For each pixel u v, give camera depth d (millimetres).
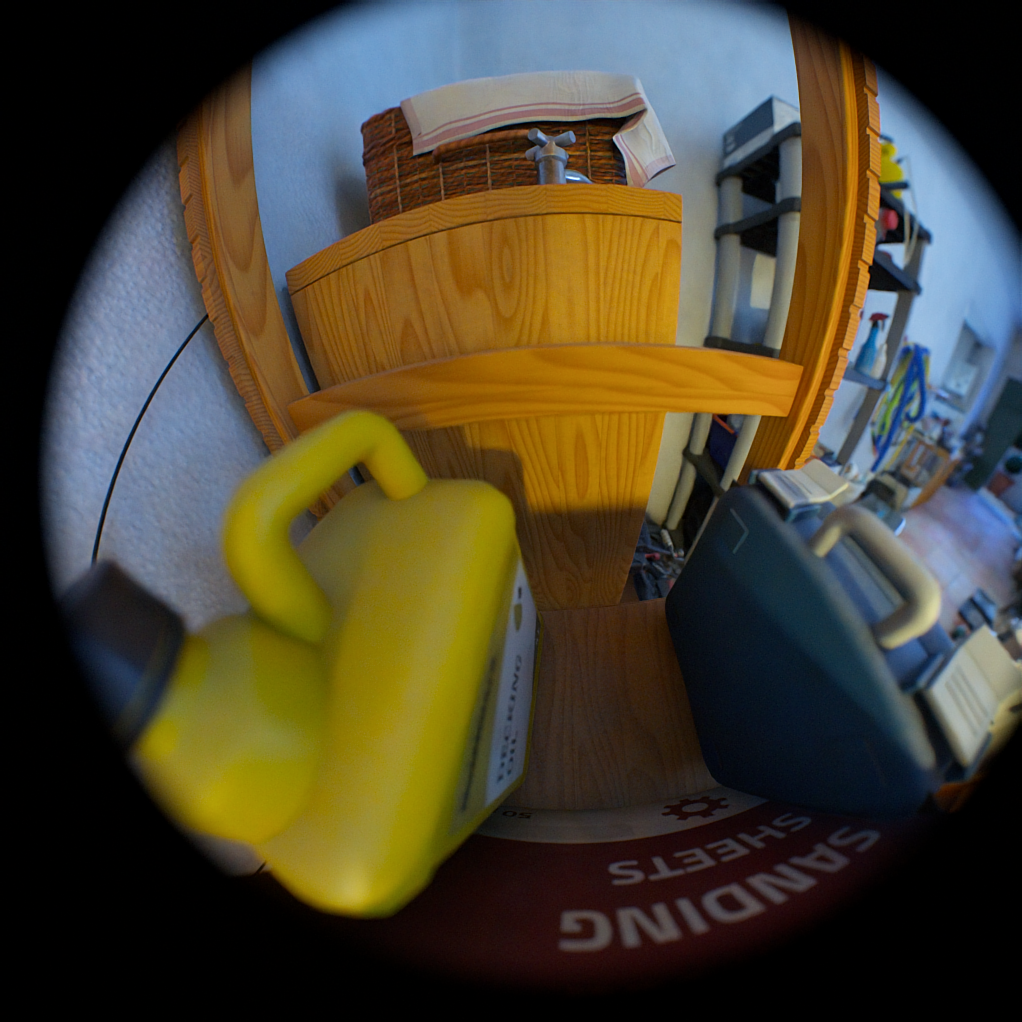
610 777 123
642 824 70
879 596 52
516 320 172
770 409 147
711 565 160
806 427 139
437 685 54
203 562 71
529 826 75
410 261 133
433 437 233
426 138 108
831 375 108
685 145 373
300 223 109
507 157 140
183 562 56
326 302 138
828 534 73
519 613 144
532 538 331
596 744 149
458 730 52
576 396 144
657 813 80
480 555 97
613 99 86
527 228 128
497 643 100
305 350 172
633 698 182
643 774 121
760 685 89
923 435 777
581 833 67
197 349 62
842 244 61
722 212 484
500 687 97
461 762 50
